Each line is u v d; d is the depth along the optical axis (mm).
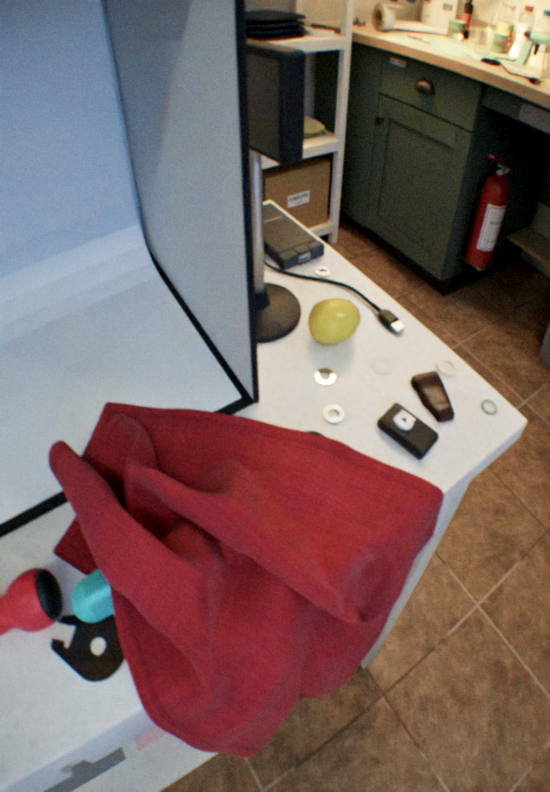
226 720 281
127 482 311
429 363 454
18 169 433
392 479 362
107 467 352
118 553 270
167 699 262
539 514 1214
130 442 353
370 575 344
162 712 263
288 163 343
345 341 474
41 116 418
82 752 247
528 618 1025
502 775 806
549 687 914
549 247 1854
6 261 477
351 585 322
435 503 353
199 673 262
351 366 450
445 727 880
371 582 348
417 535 349
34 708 249
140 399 413
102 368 440
